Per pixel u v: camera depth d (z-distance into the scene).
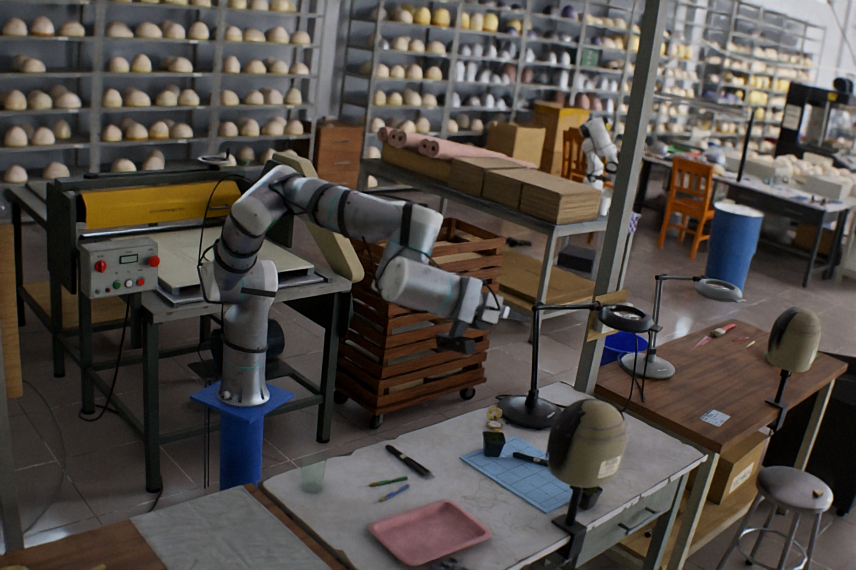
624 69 10.091
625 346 4.023
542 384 4.287
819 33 15.277
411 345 3.549
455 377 3.830
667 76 10.820
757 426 2.458
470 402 3.993
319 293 3.114
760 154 13.604
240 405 2.293
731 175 7.462
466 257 3.747
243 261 2.054
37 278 4.811
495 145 8.585
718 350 3.021
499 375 4.336
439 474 1.988
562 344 4.861
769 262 7.420
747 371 2.848
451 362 3.774
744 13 12.892
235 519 1.702
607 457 1.690
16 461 2.953
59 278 3.332
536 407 2.333
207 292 2.162
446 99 8.201
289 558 1.602
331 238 3.319
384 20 7.474
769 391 2.694
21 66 5.420
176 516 1.678
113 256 2.552
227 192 3.632
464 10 8.713
